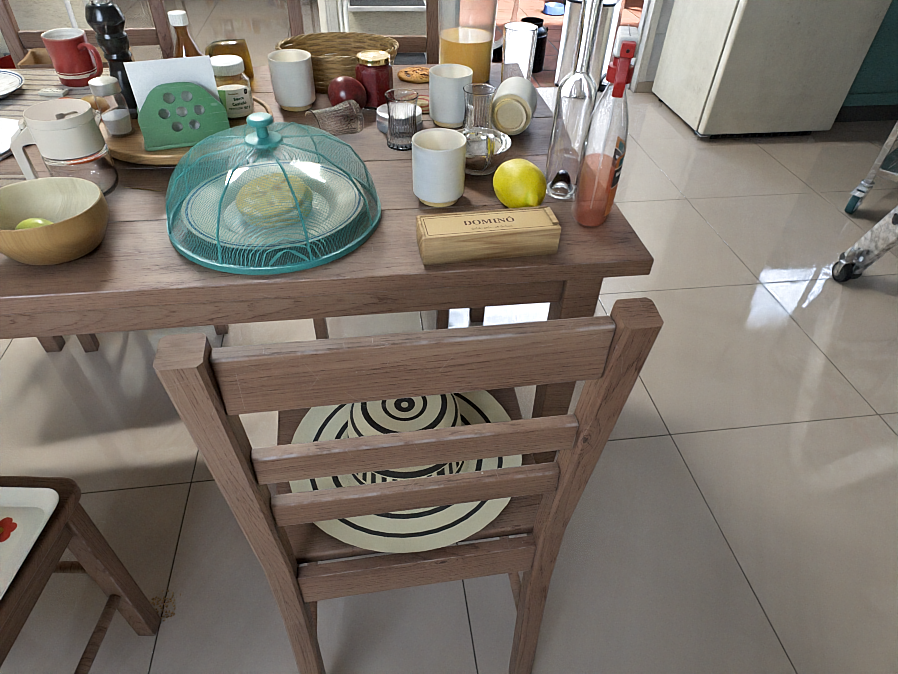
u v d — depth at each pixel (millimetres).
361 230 816
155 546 1274
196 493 1373
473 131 1023
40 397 1578
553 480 685
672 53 3123
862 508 1398
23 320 805
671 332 1853
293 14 1532
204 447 506
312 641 882
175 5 4569
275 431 1515
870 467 1487
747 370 1736
